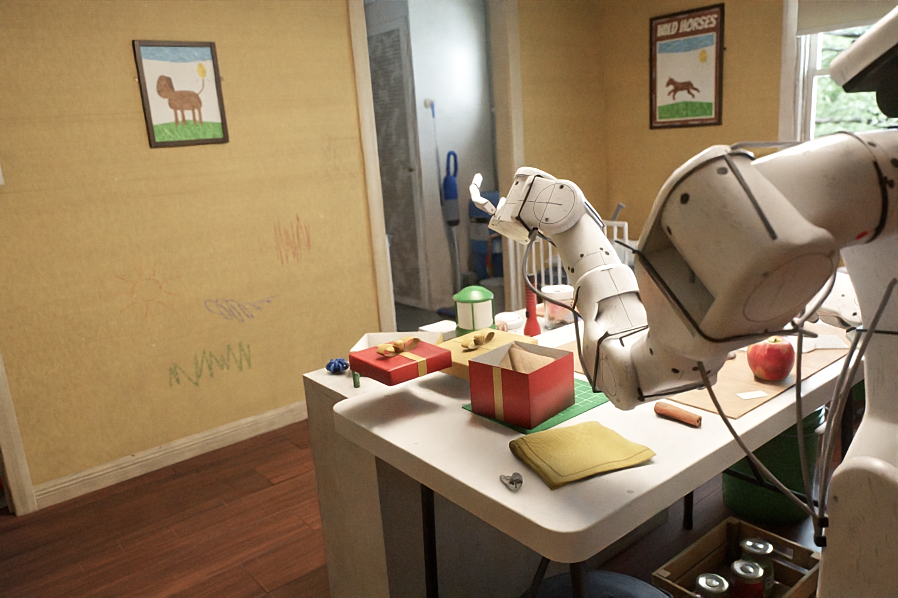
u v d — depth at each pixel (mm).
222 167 2724
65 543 2238
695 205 602
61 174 2378
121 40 2436
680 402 1175
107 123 2445
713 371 712
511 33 3554
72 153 2390
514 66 3597
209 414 2833
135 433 2657
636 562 1932
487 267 4498
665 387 767
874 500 654
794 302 597
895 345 668
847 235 580
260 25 2740
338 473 1540
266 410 2993
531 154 3782
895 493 632
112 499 2504
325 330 3121
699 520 2110
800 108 3245
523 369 1162
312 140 2950
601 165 4164
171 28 2534
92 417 2551
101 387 2556
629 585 1431
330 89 2970
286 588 1930
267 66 2781
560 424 1130
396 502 1435
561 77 3844
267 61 2778
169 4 2519
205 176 2687
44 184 2350
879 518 652
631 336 829
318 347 3111
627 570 1900
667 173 3862
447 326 1737
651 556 1953
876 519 655
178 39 2555
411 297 4963
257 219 2845
